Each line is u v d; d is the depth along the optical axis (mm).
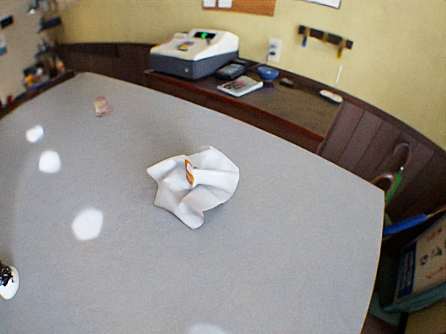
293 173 482
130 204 399
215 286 298
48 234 329
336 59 716
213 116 649
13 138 570
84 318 236
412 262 731
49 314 224
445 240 537
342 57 693
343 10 554
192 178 380
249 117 716
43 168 459
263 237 362
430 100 512
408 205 827
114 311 254
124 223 367
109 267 304
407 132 661
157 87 943
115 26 1455
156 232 360
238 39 948
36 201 381
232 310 272
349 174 490
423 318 607
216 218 388
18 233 316
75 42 2152
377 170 877
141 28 1298
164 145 536
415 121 612
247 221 385
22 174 439
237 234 365
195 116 646
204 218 386
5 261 264
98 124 611
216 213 395
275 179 465
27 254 290
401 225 721
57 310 234
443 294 410
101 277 290
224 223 381
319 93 820
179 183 397
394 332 755
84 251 318
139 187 432
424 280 558
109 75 2064
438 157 593
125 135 566
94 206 389
